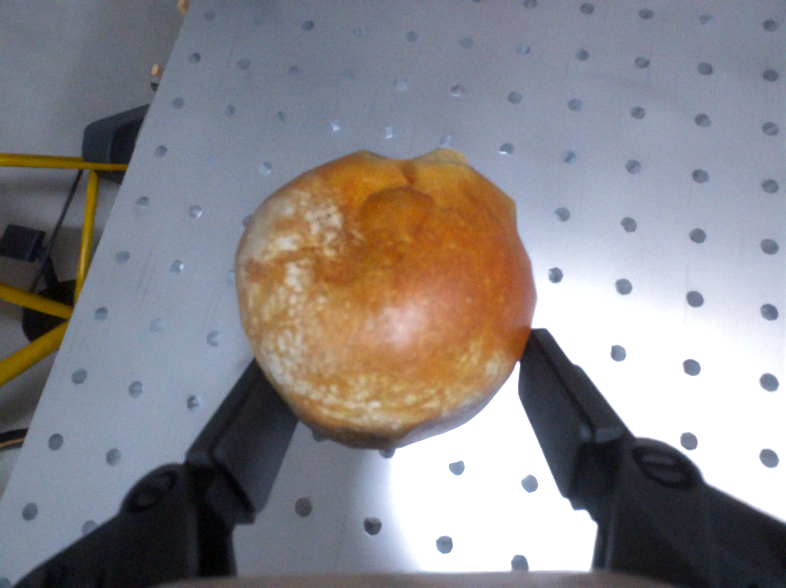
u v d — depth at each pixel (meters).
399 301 0.063
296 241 0.070
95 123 0.689
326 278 0.066
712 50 0.245
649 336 0.210
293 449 0.211
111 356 0.231
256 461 0.082
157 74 0.523
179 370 0.226
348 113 0.256
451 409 0.078
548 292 0.219
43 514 0.214
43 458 0.220
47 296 0.693
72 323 0.237
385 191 0.074
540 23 0.260
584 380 0.072
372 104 0.256
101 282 0.242
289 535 0.202
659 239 0.221
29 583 0.053
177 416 0.220
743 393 0.200
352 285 0.065
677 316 0.211
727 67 0.242
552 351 0.082
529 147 0.240
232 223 0.244
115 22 0.931
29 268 0.847
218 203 0.248
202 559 0.069
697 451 0.196
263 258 0.070
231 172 0.252
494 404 0.208
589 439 0.063
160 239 0.246
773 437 0.195
